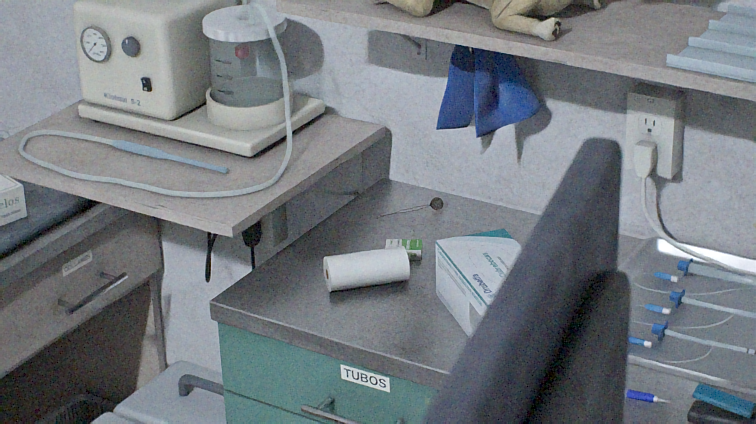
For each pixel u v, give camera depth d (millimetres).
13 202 2499
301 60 2428
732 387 1836
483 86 2127
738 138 2073
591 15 1977
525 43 1887
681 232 2180
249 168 2227
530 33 1903
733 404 1754
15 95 2824
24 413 3157
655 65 1809
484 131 2148
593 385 678
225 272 2707
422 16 1983
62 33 2693
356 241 2230
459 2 2036
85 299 2537
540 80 2207
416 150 2377
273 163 2241
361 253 2091
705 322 1991
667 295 2058
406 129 2371
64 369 3023
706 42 1843
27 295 2470
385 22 1985
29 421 3159
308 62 2422
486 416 577
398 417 1996
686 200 2155
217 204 2122
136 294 2816
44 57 2742
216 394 2608
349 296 2084
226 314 2073
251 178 2196
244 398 2141
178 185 2181
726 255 2117
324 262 2101
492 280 1941
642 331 1975
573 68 2170
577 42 1886
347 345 1975
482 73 2120
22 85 2803
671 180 2156
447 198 2351
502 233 2058
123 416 2569
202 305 2773
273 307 2062
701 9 1993
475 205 2327
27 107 2819
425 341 1972
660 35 1904
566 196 732
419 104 2339
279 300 2079
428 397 1954
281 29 2256
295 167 2226
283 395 2095
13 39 2768
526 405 643
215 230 2078
